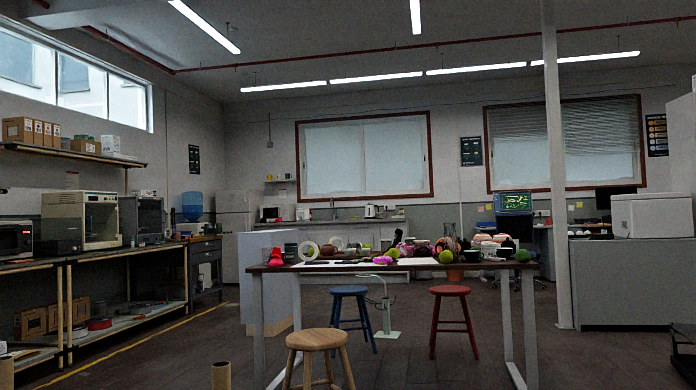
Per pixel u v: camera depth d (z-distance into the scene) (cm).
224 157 726.2
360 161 691.2
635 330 348.4
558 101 368.5
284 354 322.5
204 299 552.0
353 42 489.0
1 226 285.8
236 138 723.7
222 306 504.5
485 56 551.1
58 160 400.1
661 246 341.0
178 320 443.4
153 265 479.7
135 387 269.9
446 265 218.6
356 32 462.0
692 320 335.5
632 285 343.7
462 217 654.3
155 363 313.5
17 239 296.6
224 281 654.5
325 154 701.8
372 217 638.8
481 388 248.4
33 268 285.6
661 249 340.9
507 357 281.3
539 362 285.9
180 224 570.3
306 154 707.5
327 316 435.8
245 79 606.3
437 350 318.1
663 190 607.1
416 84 662.6
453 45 509.6
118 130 479.7
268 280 371.3
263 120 716.2
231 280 652.6
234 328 403.1
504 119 643.0
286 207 658.2
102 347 358.5
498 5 412.6
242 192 654.1
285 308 393.9
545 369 273.3
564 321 361.9
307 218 668.0
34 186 374.6
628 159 618.8
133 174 500.7
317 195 700.9
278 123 711.4
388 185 678.6
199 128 650.7
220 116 718.8
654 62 601.2
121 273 474.1
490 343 329.6
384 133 682.4
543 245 600.7
